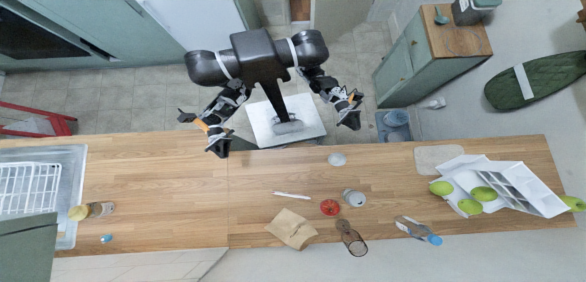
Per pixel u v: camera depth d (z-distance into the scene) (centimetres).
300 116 124.3
